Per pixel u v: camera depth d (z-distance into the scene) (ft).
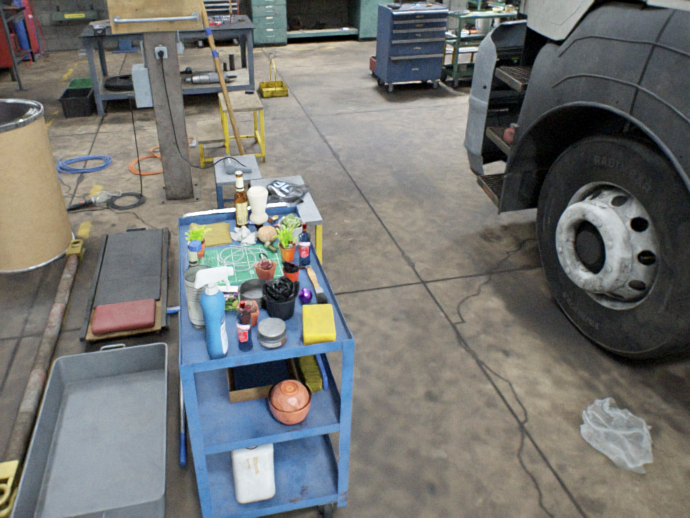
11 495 6.335
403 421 7.257
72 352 8.537
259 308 5.241
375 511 6.157
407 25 19.749
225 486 5.868
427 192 13.328
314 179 14.111
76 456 6.848
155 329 8.594
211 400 5.564
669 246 6.789
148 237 10.983
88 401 7.637
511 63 10.766
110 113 19.344
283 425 5.272
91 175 14.575
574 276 8.214
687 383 7.757
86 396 7.719
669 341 6.983
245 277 5.689
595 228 7.933
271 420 5.328
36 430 6.643
